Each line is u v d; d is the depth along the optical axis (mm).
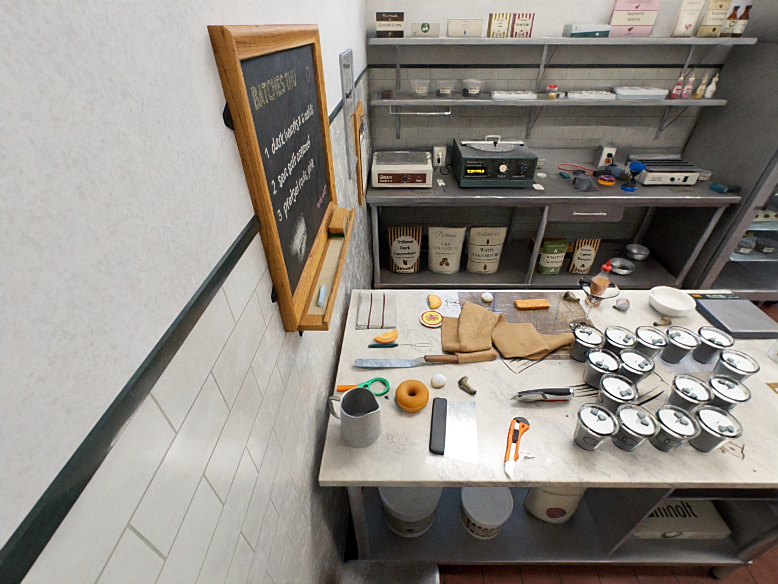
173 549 332
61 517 217
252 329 510
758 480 835
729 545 1332
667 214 2844
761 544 1217
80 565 235
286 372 665
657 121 2581
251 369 507
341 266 829
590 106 2525
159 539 312
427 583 961
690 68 2386
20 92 197
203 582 383
